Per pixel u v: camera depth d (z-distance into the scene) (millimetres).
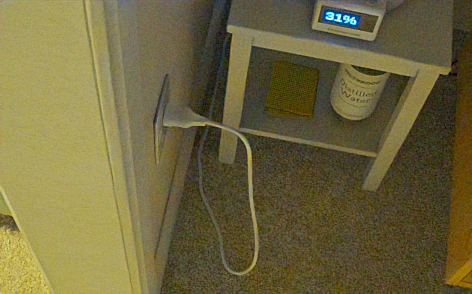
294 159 1411
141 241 896
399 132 1199
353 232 1356
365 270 1325
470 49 1309
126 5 530
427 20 1051
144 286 1042
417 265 1336
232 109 1227
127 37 560
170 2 862
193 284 1293
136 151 715
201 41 1342
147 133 881
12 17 499
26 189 761
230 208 1359
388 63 1061
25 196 778
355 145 1283
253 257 1322
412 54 1023
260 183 1385
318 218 1363
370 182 1364
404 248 1348
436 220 1377
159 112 915
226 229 1341
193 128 1355
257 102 1306
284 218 1358
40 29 507
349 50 1024
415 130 1457
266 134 1286
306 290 1302
